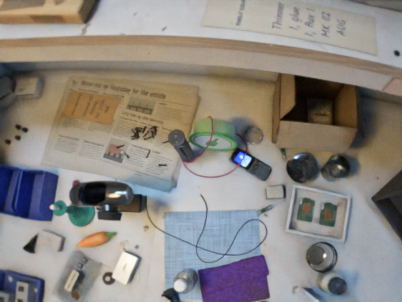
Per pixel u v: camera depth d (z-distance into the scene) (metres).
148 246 0.801
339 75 0.299
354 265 0.773
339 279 0.672
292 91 0.607
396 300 0.749
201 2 0.270
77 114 0.878
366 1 0.259
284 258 0.784
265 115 0.859
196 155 0.843
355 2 0.266
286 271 0.778
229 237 0.798
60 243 0.787
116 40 0.277
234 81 0.883
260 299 0.761
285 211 0.807
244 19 0.263
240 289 0.768
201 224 0.806
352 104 0.697
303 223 0.795
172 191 0.827
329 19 0.261
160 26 0.266
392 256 0.773
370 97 0.855
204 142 0.778
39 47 0.301
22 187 0.786
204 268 0.785
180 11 0.268
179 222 0.809
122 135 0.856
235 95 0.874
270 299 0.766
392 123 0.844
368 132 0.841
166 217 0.813
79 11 0.254
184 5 0.270
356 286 0.762
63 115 0.879
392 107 0.854
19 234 0.819
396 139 0.834
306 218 0.789
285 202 0.811
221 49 0.288
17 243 0.814
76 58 0.326
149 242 0.803
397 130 0.840
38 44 0.287
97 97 0.886
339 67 0.284
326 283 0.700
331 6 0.265
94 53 0.313
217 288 0.766
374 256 0.775
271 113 0.860
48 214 0.802
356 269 0.771
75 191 0.644
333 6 0.265
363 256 0.776
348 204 0.779
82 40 0.279
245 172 0.830
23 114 0.895
